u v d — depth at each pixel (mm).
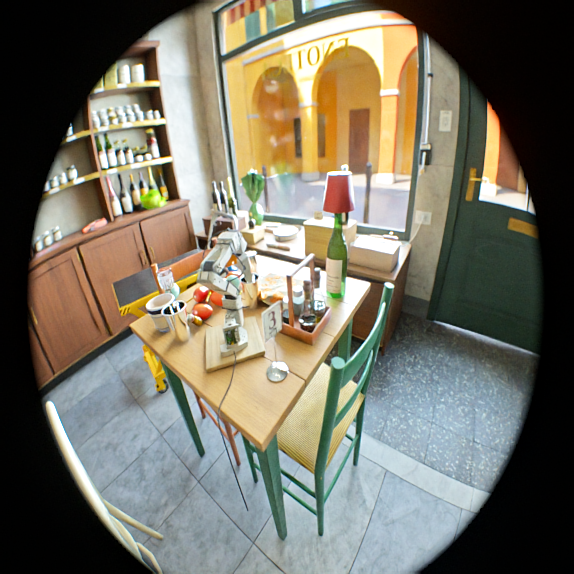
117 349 2008
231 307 691
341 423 821
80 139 1647
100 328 1872
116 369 1802
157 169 2275
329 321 780
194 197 2832
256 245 2135
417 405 1361
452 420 1247
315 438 789
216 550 882
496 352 1597
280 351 684
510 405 1232
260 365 647
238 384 600
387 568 774
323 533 910
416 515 915
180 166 2590
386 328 1611
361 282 973
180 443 1292
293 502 1028
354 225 1656
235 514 999
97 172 1755
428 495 971
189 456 1229
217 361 652
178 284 1440
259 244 2151
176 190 2396
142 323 859
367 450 1189
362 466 1127
